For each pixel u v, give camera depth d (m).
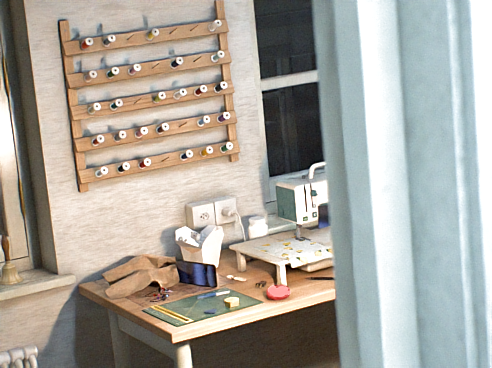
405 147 0.795
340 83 0.795
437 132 0.766
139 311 3.902
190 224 4.425
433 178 0.778
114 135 4.236
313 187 4.113
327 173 0.849
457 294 0.778
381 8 0.771
